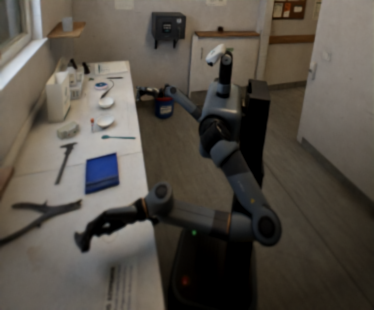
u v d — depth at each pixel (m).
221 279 1.231
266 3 3.260
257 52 3.429
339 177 2.198
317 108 2.442
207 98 1.068
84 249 0.667
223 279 1.226
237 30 3.377
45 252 0.732
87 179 0.979
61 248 0.745
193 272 1.250
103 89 1.703
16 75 1.049
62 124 1.306
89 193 0.929
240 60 3.302
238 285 1.183
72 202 0.877
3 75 1.012
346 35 2.131
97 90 1.683
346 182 2.132
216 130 0.867
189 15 3.059
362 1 1.992
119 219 0.730
